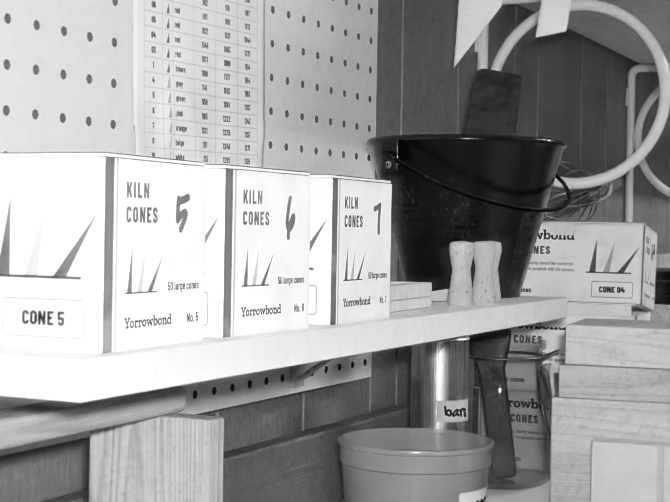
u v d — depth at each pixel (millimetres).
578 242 1317
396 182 1024
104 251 526
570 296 1314
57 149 805
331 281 705
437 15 1397
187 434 691
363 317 743
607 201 2006
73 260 531
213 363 585
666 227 2357
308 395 1157
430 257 1020
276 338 635
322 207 706
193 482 690
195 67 937
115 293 534
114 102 856
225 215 612
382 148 1017
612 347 991
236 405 1000
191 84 932
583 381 995
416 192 1011
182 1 921
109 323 530
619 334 990
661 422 980
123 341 540
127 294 541
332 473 1142
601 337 994
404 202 1023
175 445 694
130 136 872
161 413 691
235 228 620
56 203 534
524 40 1648
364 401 1258
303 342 660
